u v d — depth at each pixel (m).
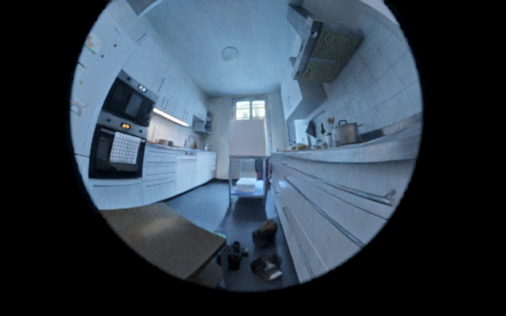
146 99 0.859
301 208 0.372
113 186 0.325
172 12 0.976
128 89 0.618
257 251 0.394
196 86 2.956
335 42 0.461
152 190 0.748
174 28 1.264
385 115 0.288
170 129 1.857
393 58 0.171
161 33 1.270
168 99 1.460
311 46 0.557
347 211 0.117
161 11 0.887
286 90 1.599
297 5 0.977
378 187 0.067
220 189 1.899
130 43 0.512
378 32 0.203
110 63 0.366
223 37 1.624
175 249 0.142
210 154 2.505
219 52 1.957
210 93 3.521
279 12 1.145
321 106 1.097
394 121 0.222
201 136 3.154
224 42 1.732
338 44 0.466
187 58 2.005
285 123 2.993
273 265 0.219
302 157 0.429
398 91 0.185
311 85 1.058
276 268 0.191
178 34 1.402
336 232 0.112
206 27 1.389
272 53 1.978
